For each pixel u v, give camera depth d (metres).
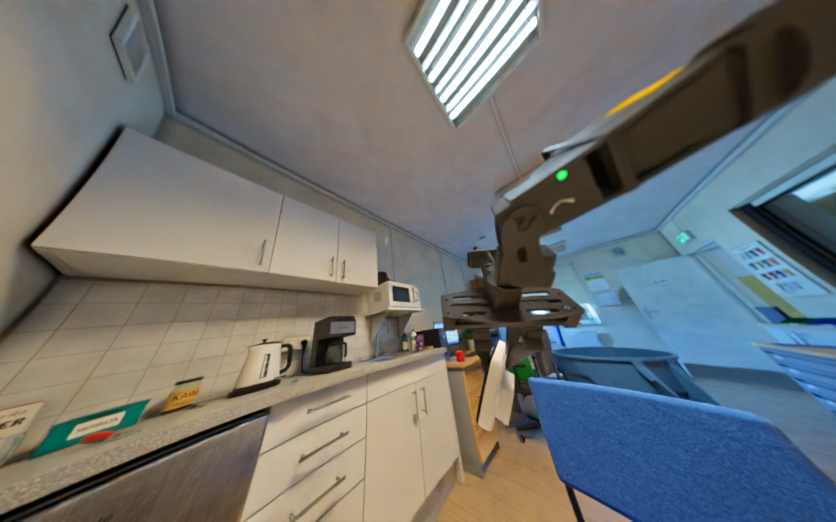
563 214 0.134
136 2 0.994
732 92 0.105
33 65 0.650
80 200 0.816
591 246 4.614
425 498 1.162
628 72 1.471
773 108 0.105
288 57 1.142
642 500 0.532
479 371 1.903
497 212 0.147
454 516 1.233
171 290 1.052
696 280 3.630
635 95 0.134
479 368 1.924
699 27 1.380
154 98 1.179
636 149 0.118
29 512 0.542
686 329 3.600
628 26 1.276
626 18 1.246
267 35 1.083
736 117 0.108
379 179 1.920
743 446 0.469
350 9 1.028
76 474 0.537
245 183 1.182
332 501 0.844
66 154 0.771
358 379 1.057
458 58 1.180
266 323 1.257
